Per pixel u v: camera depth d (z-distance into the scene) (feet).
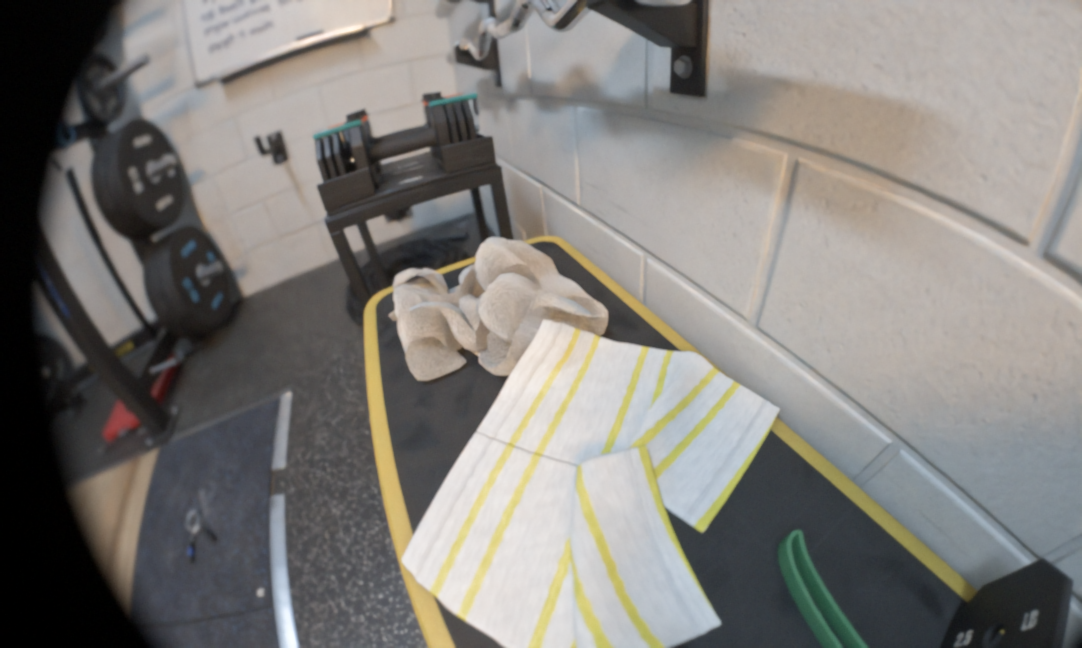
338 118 3.611
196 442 1.742
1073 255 0.307
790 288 1.024
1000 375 0.499
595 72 1.471
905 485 0.779
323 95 3.317
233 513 1.390
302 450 2.011
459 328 1.305
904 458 0.777
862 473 0.945
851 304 0.847
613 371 1.318
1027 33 0.240
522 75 2.194
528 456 1.026
